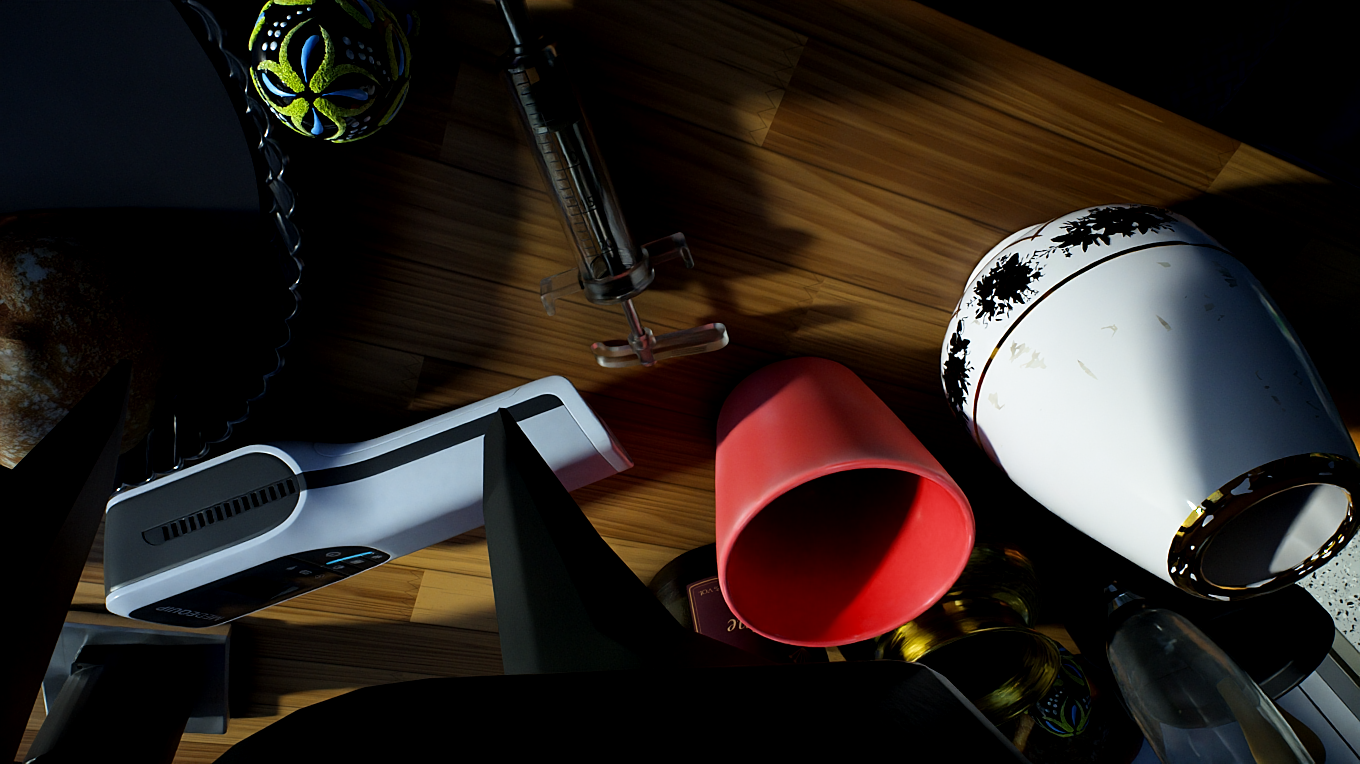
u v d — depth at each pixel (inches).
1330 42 48.48
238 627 17.62
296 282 11.97
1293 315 16.53
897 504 15.30
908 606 14.43
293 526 12.83
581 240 12.39
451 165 12.51
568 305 14.17
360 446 13.63
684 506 17.32
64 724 15.51
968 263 14.78
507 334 14.34
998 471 18.00
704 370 15.36
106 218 12.21
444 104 11.98
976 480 18.07
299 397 14.51
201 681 17.81
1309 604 17.99
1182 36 24.23
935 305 15.21
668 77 12.18
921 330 15.50
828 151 13.19
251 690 18.85
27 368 10.90
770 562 15.26
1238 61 24.97
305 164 12.20
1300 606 18.83
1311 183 14.78
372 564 14.32
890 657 15.91
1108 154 13.90
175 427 13.92
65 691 16.25
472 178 12.66
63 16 10.65
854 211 13.87
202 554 12.94
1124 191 14.35
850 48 12.30
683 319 14.65
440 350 14.35
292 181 12.32
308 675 18.82
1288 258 15.69
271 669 18.53
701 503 17.34
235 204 12.35
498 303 13.97
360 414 14.89
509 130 12.32
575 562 5.71
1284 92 49.95
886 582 14.88
